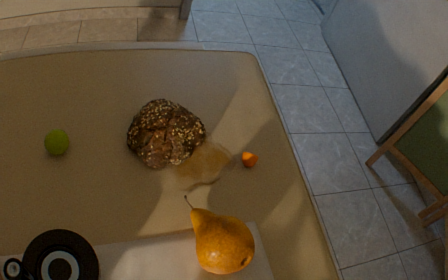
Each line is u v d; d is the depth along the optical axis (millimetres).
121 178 435
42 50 592
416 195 1615
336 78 1917
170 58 588
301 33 2078
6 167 379
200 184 470
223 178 487
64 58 511
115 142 460
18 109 430
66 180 405
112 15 1599
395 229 1450
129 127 460
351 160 1586
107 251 377
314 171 1473
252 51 1799
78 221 384
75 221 382
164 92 539
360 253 1322
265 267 433
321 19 2293
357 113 1800
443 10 1183
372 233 1396
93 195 409
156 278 381
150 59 571
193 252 413
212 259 361
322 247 479
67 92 477
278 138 563
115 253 379
